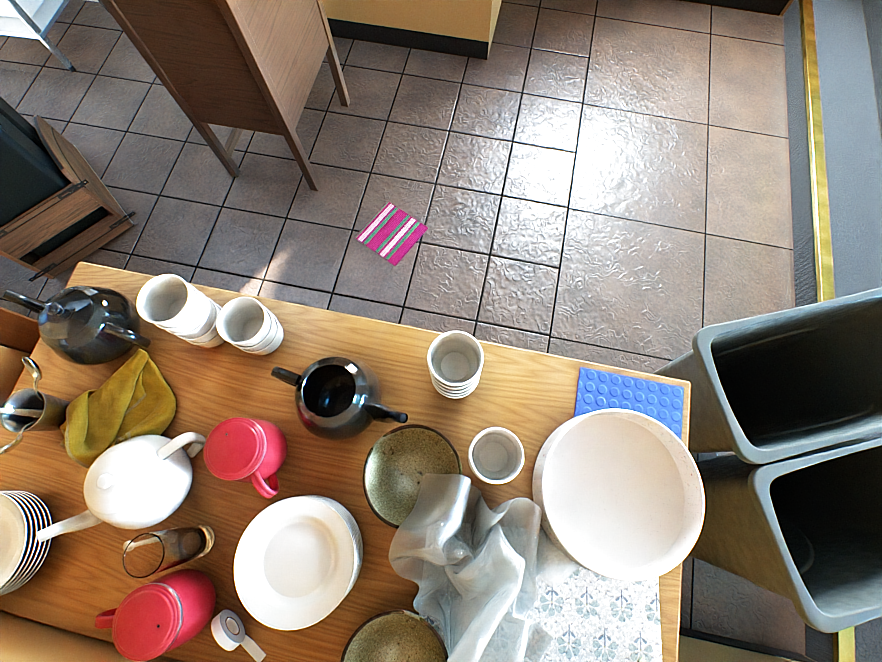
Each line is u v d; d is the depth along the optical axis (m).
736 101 2.212
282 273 1.916
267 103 1.561
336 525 0.624
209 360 0.771
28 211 1.633
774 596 1.536
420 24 2.184
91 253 1.947
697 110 2.194
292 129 1.702
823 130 1.961
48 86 2.242
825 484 1.254
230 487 0.706
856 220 1.818
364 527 0.688
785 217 2.005
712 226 1.990
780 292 1.891
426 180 2.063
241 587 0.599
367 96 2.218
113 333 0.687
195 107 1.670
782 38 2.346
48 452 0.722
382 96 2.218
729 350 1.210
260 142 2.131
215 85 1.539
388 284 1.900
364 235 1.970
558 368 0.767
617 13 2.400
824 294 1.714
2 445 0.726
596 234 1.976
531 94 2.225
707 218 2.003
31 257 1.829
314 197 2.034
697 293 1.889
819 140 1.941
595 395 0.750
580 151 2.115
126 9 1.312
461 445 0.727
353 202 2.026
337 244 1.959
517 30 2.359
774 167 2.090
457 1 2.039
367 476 0.654
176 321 0.632
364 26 2.250
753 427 1.419
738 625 1.509
